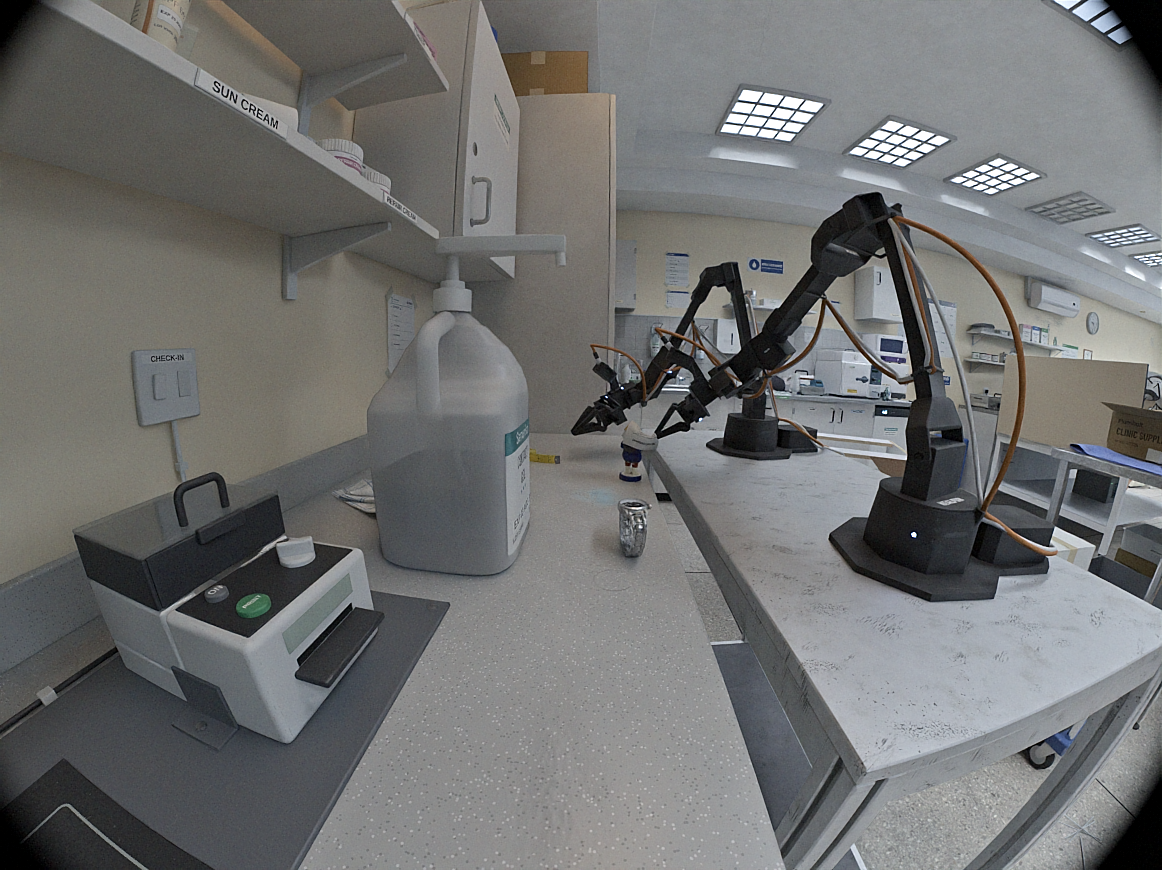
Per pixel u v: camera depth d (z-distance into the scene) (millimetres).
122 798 103
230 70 331
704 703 244
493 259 878
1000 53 910
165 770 131
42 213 173
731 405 2886
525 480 486
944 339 3130
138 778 119
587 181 1079
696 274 3270
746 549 424
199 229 363
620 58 1492
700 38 1462
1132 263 2013
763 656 303
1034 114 1152
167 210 311
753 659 1051
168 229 319
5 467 167
